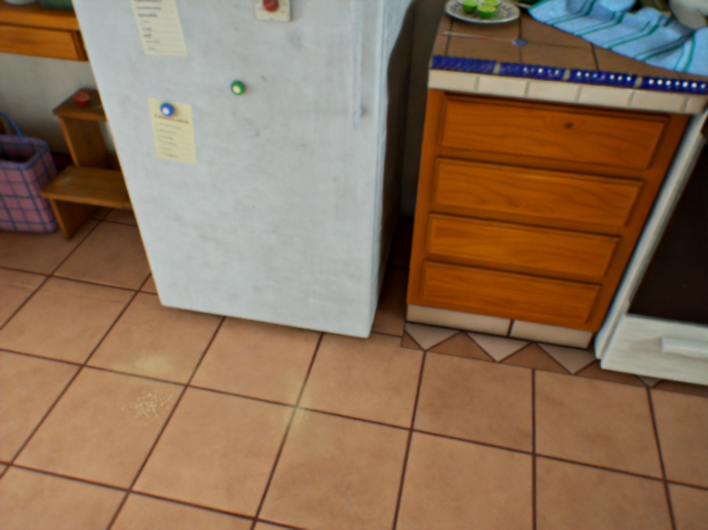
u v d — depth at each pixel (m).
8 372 1.774
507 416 1.694
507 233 1.612
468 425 1.669
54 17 1.570
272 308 1.842
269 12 1.221
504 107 1.381
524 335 1.904
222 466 1.557
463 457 1.593
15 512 1.455
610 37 1.422
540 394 1.756
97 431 1.628
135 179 1.606
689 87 1.246
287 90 1.345
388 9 1.270
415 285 1.832
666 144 1.387
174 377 1.772
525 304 1.768
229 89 1.372
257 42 1.285
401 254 2.229
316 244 1.633
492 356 1.863
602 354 1.816
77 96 2.136
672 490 1.537
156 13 1.286
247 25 1.264
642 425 1.683
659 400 1.751
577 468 1.578
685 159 1.362
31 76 2.323
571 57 1.336
